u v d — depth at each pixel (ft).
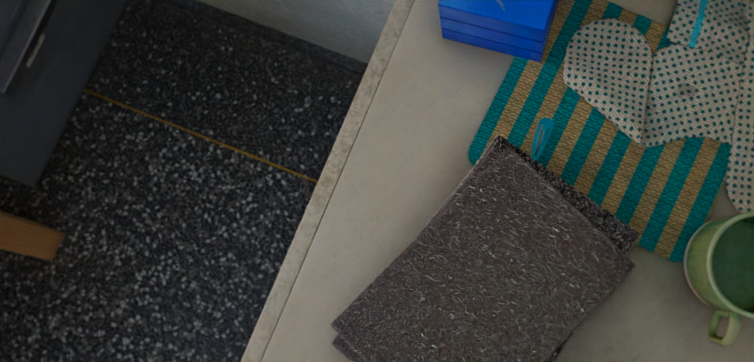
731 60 2.712
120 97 5.980
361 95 2.824
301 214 5.702
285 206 5.722
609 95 2.684
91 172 5.880
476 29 2.675
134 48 6.050
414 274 2.529
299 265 2.721
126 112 5.953
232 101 5.908
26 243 5.359
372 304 2.523
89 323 5.659
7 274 5.774
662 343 2.584
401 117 2.798
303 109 5.856
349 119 2.810
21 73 4.910
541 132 2.716
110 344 5.619
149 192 5.817
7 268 5.783
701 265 2.407
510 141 2.736
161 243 5.735
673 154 2.686
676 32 2.752
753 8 2.729
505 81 2.780
